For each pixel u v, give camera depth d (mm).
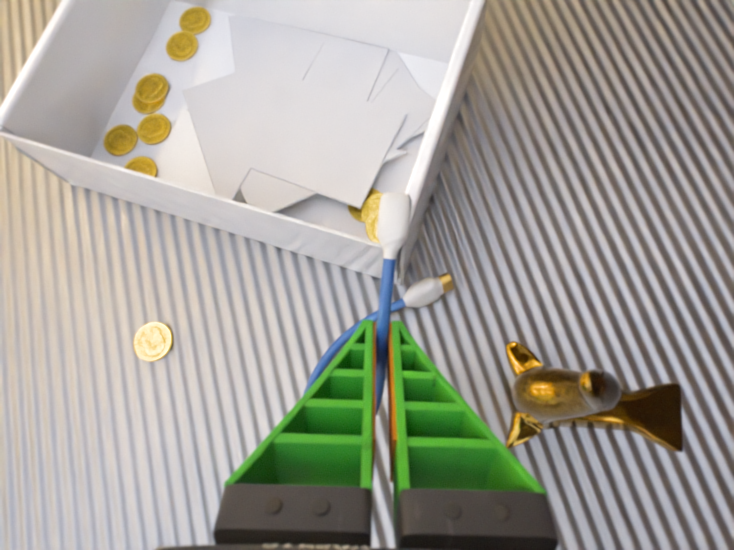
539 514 128
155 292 290
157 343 280
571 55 318
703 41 315
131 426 269
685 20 320
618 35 320
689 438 249
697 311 266
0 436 272
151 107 323
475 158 302
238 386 271
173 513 255
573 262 279
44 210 311
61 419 272
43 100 274
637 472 246
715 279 271
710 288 270
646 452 248
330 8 303
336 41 324
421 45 308
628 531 239
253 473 140
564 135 302
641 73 311
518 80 316
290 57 321
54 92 279
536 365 256
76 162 258
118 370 278
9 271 301
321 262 289
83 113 303
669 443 246
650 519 239
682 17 321
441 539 124
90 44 293
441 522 125
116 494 259
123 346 282
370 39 318
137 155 315
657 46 316
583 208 288
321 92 309
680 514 239
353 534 123
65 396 276
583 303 272
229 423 266
